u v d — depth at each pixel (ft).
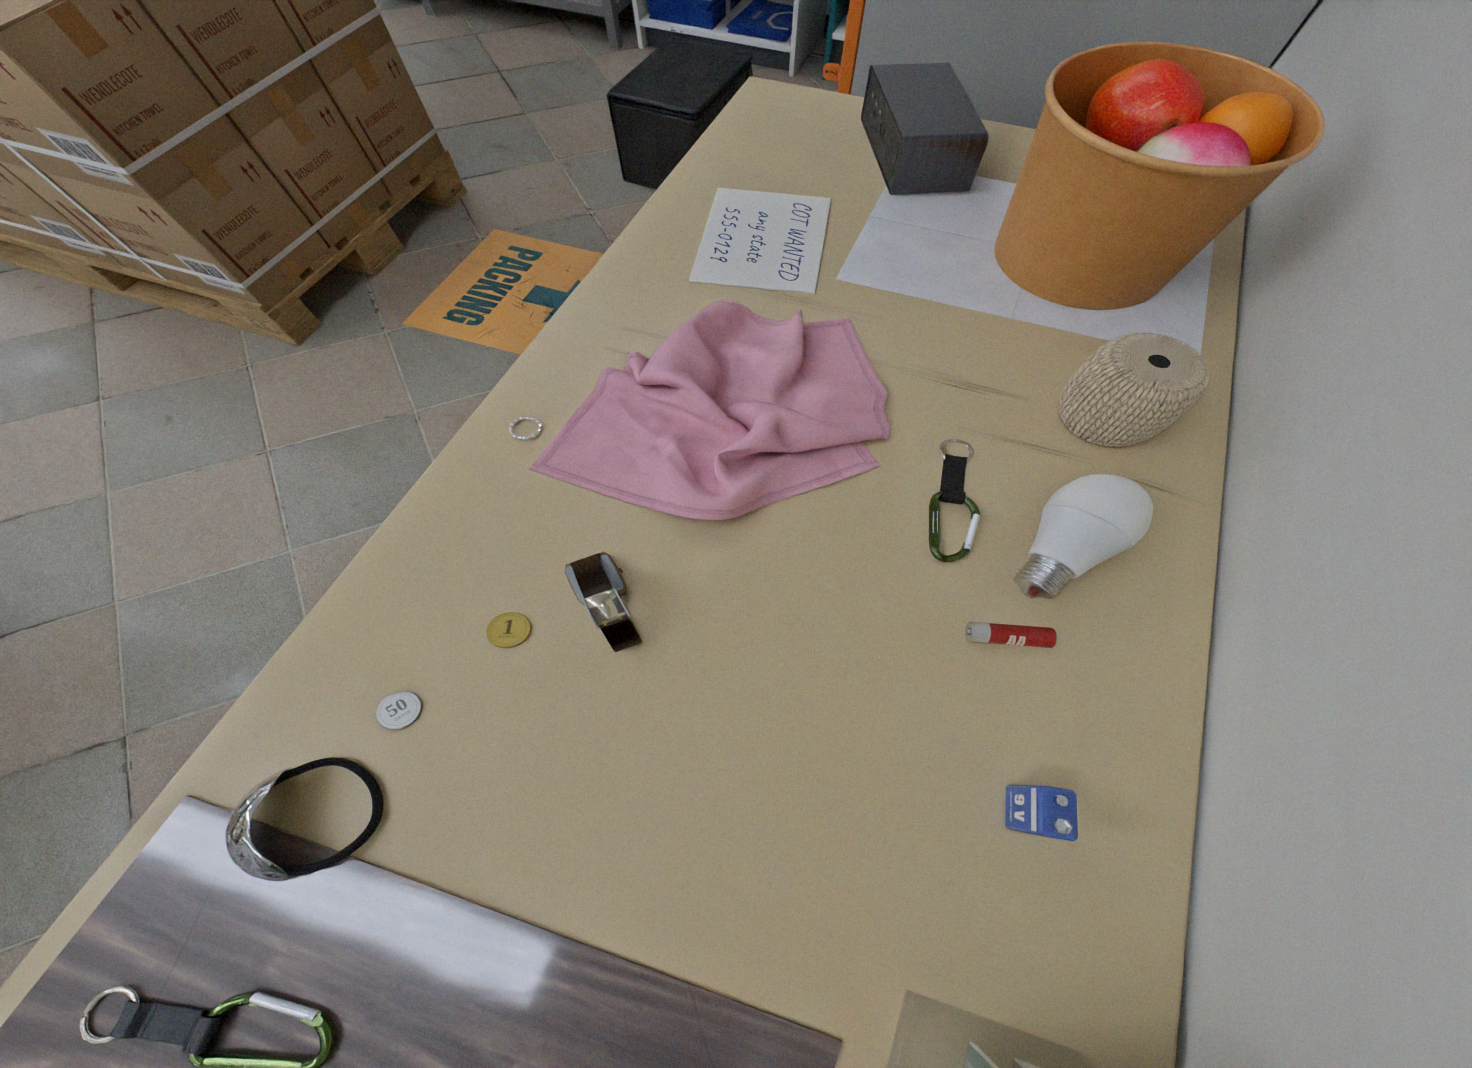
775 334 1.623
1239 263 1.824
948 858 1.077
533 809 1.101
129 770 3.714
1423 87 1.357
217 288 4.877
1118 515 1.201
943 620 1.283
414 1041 0.939
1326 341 1.328
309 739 1.149
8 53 3.184
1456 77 1.265
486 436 1.479
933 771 1.144
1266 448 1.381
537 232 6.063
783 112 2.147
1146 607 1.305
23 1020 0.941
